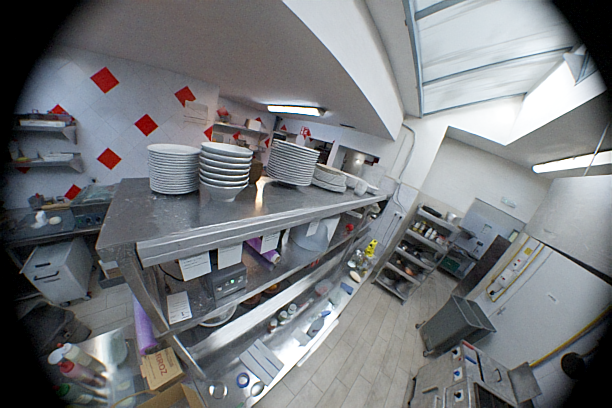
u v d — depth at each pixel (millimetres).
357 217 1865
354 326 1821
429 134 1782
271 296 923
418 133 1872
